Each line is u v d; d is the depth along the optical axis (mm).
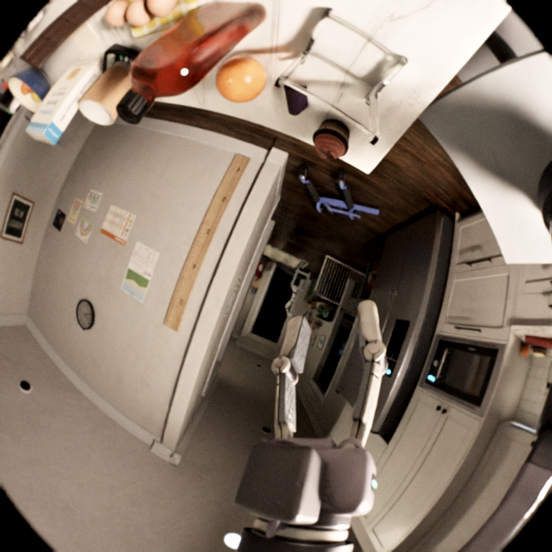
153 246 1874
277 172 1935
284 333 8026
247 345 7910
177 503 1093
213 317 1790
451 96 186
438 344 1265
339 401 3460
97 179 1873
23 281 1475
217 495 1405
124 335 1779
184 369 1731
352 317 5563
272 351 7958
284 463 54
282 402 108
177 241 1896
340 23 148
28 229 1413
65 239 1782
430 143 1050
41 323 1650
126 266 1836
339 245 3671
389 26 123
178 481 1359
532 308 544
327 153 331
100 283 1795
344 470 59
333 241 3626
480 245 1100
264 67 261
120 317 1790
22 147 859
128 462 1221
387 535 645
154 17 153
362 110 275
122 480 983
